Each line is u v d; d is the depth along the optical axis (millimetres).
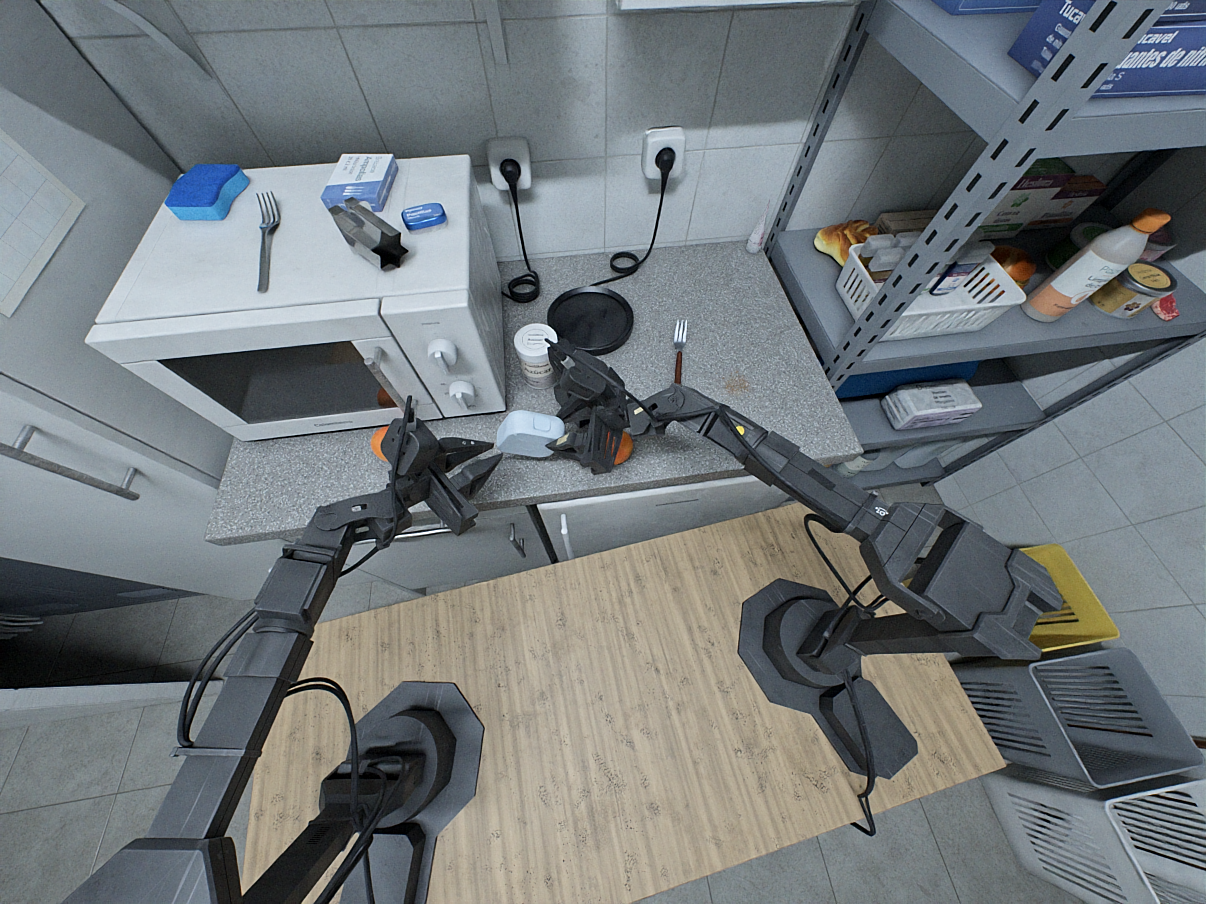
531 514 926
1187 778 978
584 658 709
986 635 322
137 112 658
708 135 811
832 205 986
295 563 366
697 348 852
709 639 725
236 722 318
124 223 617
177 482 680
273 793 620
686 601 754
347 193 604
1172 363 996
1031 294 872
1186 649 1033
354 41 624
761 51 707
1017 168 493
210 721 319
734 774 637
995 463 1443
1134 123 468
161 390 588
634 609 747
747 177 896
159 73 623
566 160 813
